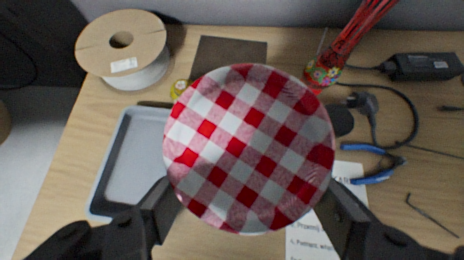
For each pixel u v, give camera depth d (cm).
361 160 31.8
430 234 27.4
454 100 35.7
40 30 35.3
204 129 8.1
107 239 5.5
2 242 41.8
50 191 31.1
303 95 7.5
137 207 7.6
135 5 42.4
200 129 8.1
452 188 29.7
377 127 34.0
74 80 76.2
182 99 8.2
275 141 7.6
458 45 40.9
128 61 33.0
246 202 7.6
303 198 7.2
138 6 42.6
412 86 37.2
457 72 34.6
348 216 6.0
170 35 44.3
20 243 28.3
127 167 31.9
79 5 43.3
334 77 30.1
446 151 32.0
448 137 32.9
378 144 31.6
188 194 7.8
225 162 7.8
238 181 7.7
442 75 35.4
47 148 50.2
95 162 32.8
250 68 7.9
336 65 28.1
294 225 28.2
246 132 7.8
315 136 7.4
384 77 38.1
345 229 6.2
